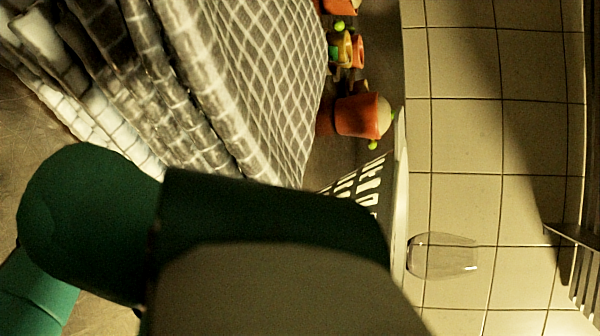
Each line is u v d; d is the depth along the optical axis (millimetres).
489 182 625
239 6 131
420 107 656
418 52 642
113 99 101
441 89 637
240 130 115
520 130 590
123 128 118
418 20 633
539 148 580
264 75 143
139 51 83
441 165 655
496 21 577
